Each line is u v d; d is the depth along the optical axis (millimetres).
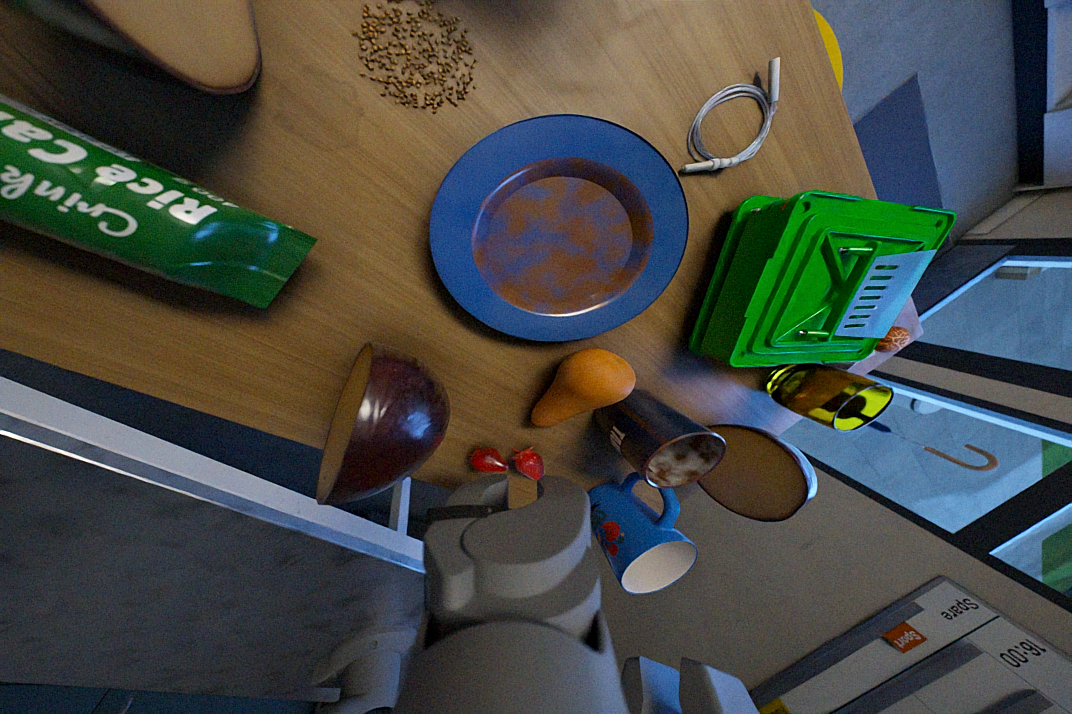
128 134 172
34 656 302
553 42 199
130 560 282
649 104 228
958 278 1663
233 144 184
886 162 1446
